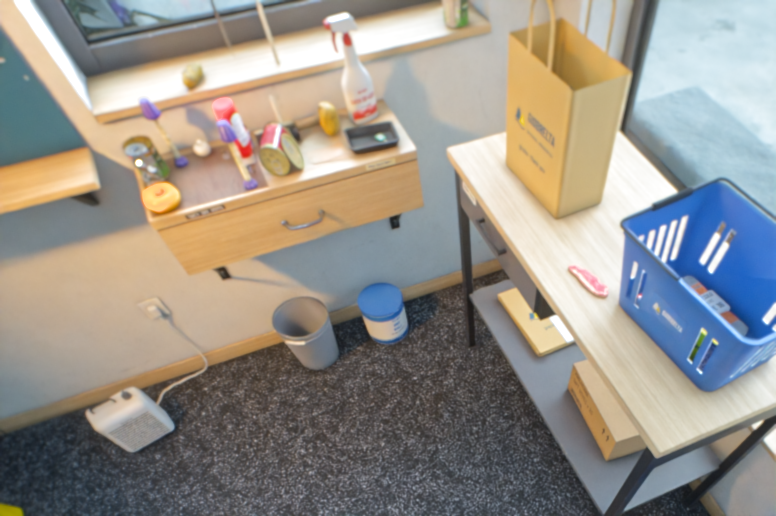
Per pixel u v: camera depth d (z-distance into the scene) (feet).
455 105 5.531
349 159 4.718
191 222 4.484
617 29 5.068
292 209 4.774
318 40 4.803
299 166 4.582
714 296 3.737
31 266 5.093
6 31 3.699
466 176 4.528
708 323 3.030
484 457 6.499
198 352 6.768
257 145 4.801
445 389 6.955
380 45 4.771
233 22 4.612
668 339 3.503
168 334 6.432
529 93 3.794
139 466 6.412
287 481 6.334
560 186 3.996
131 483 6.308
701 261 4.073
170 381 6.985
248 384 6.971
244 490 6.276
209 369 7.078
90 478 6.335
